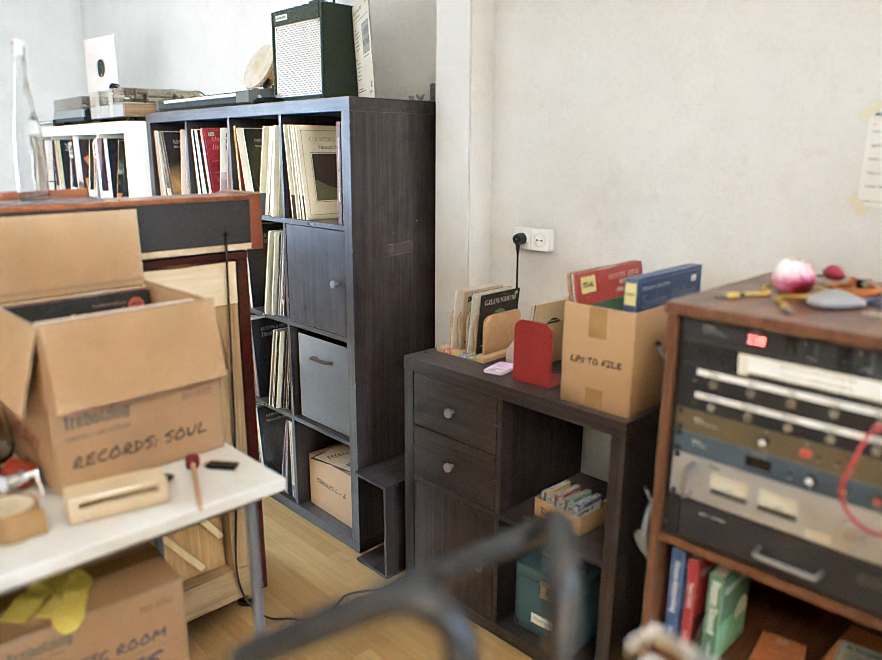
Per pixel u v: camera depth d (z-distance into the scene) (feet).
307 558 8.103
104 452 4.503
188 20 11.839
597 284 5.853
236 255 6.372
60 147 12.629
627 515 5.646
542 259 7.380
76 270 5.231
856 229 5.240
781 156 5.536
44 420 4.295
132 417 4.599
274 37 8.463
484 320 6.917
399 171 7.636
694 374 4.382
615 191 6.641
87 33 15.057
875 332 3.638
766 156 5.618
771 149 5.582
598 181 6.754
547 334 6.039
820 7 5.159
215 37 11.302
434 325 8.413
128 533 3.968
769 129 5.567
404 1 8.185
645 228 6.484
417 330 8.234
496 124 7.520
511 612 6.950
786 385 3.989
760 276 5.254
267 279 8.608
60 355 4.168
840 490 3.495
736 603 4.876
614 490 5.552
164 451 4.801
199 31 11.635
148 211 5.691
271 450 9.693
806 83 5.317
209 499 4.359
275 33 8.452
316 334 8.733
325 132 8.108
